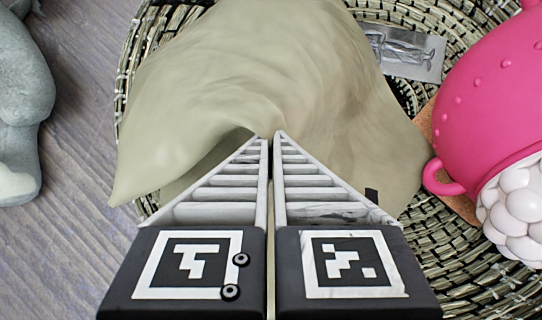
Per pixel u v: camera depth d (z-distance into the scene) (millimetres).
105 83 313
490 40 178
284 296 59
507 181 162
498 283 235
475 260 252
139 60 257
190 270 63
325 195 90
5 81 243
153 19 264
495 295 229
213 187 98
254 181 97
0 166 249
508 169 163
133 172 153
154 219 77
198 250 68
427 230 264
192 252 67
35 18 332
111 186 290
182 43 185
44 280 274
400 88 294
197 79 149
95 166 295
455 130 192
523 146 160
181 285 60
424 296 58
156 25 266
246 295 58
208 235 72
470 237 262
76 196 289
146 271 62
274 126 134
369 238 71
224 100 133
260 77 148
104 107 307
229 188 91
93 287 271
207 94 138
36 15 333
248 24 179
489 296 229
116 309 55
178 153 142
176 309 56
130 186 155
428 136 272
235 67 152
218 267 63
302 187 92
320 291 59
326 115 183
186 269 63
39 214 287
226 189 91
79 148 299
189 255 66
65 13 332
